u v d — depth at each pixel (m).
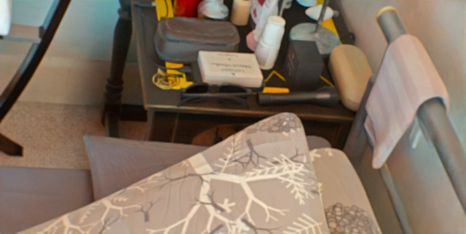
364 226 1.515
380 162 1.612
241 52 1.994
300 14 2.151
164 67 1.890
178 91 1.854
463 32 1.700
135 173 1.675
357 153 1.840
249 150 1.454
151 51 1.934
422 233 1.810
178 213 1.381
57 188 1.720
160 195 1.439
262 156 1.439
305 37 2.054
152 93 1.833
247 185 1.398
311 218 1.362
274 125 1.490
